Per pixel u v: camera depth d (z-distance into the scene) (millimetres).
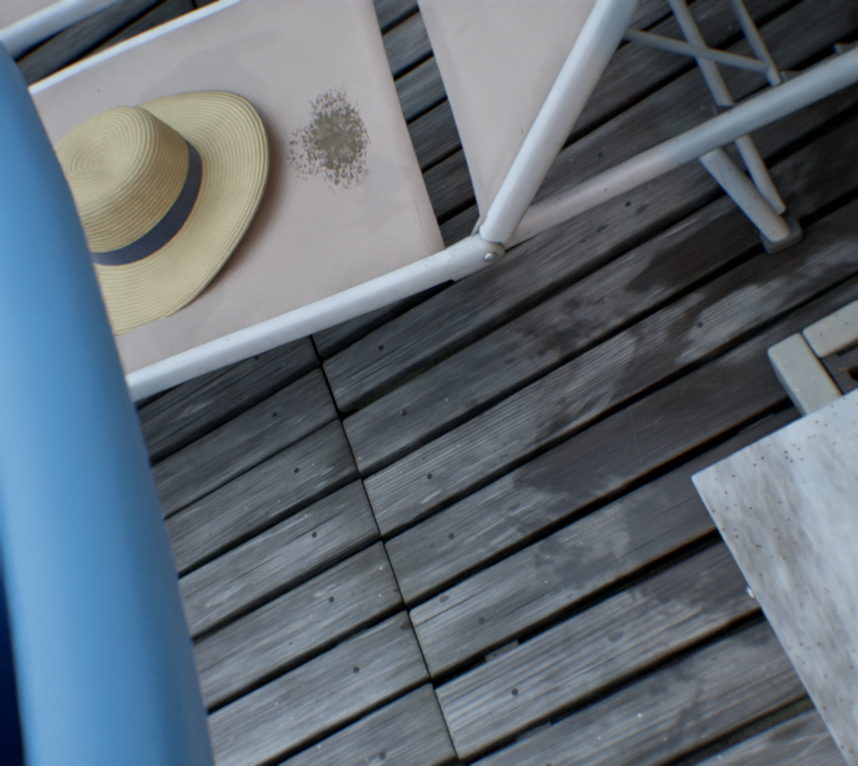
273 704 1480
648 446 1407
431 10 1408
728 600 1291
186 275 1389
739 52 1588
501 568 1421
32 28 1751
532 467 1461
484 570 1432
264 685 1525
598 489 1411
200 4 2139
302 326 1314
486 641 1391
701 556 1323
